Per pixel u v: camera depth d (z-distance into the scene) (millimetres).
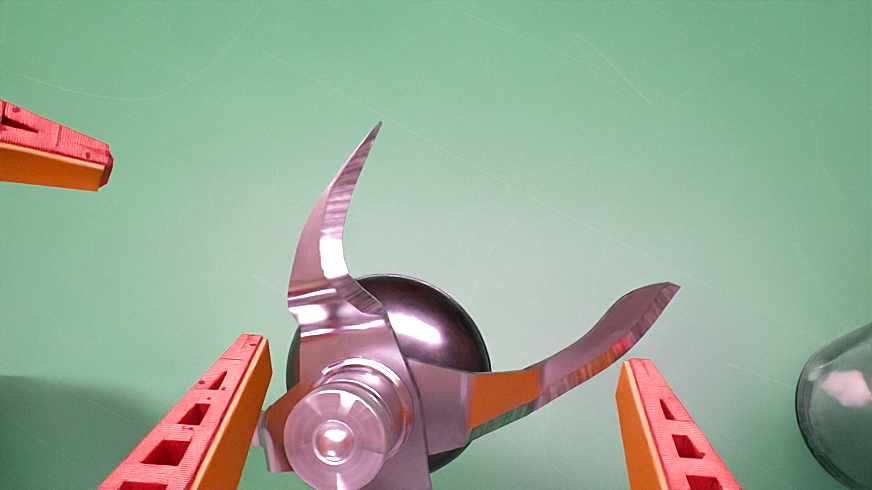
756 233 272
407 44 306
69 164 121
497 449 255
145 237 288
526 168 286
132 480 98
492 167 287
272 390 266
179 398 268
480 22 307
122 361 273
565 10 306
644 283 269
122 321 278
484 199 283
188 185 294
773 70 291
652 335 263
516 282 272
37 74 315
